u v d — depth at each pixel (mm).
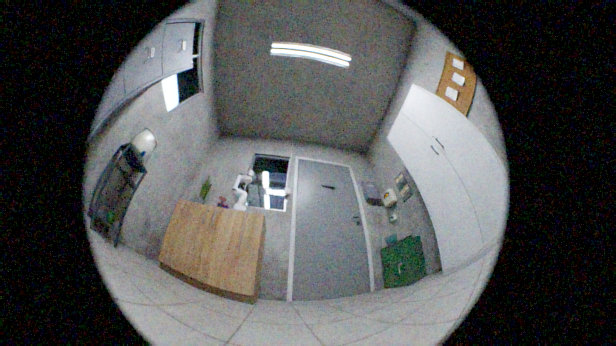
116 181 357
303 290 1112
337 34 971
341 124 2321
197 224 993
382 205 1942
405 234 1375
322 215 1697
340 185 2066
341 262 1341
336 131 2457
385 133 2007
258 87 1805
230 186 1755
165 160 1076
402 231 1447
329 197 1890
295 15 727
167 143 1049
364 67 1366
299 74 1630
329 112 2152
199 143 1767
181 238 870
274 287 1096
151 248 791
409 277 801
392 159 1843
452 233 471
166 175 1134
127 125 365
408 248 1007
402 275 897
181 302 295
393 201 1676
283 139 2616
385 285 1077
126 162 471
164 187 1115
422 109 789
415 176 1004
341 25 807
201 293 596
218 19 526
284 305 831
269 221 1544
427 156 834
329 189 1981
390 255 1190
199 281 730
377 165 2275
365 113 2059
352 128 2359
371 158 2491
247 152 2233
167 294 281
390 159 1896
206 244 909
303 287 1133
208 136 1992
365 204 1903
